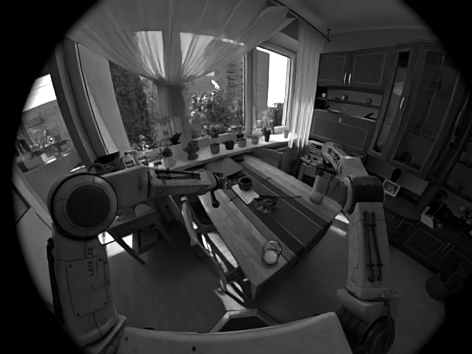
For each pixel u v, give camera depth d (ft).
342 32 3.578
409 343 1.229
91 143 2.565
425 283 2.266
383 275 0.499
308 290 3.062
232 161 3.767
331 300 2.739
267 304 2.828
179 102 2.515
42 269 1.306
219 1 2.011
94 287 0.346
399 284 2.595
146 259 3.615
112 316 0.372
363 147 4.292
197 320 2.409
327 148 1.694
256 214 2.391
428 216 2.891
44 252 1.570
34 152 2.773
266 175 3.577
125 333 0.320
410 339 1.292
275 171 3.789
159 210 4.100
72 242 0.307
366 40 3.102
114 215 0.492
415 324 1.520
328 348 0.328
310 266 3.673
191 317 2.449
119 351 0.249
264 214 2.392
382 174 4.707
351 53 3.201
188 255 3.958
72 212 0.301
